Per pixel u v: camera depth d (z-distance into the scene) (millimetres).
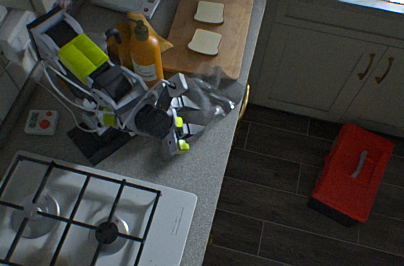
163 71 1197
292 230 1886
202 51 1199
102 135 1016
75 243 947
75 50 782
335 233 1884
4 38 936
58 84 1167
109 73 776
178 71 1185
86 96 918
